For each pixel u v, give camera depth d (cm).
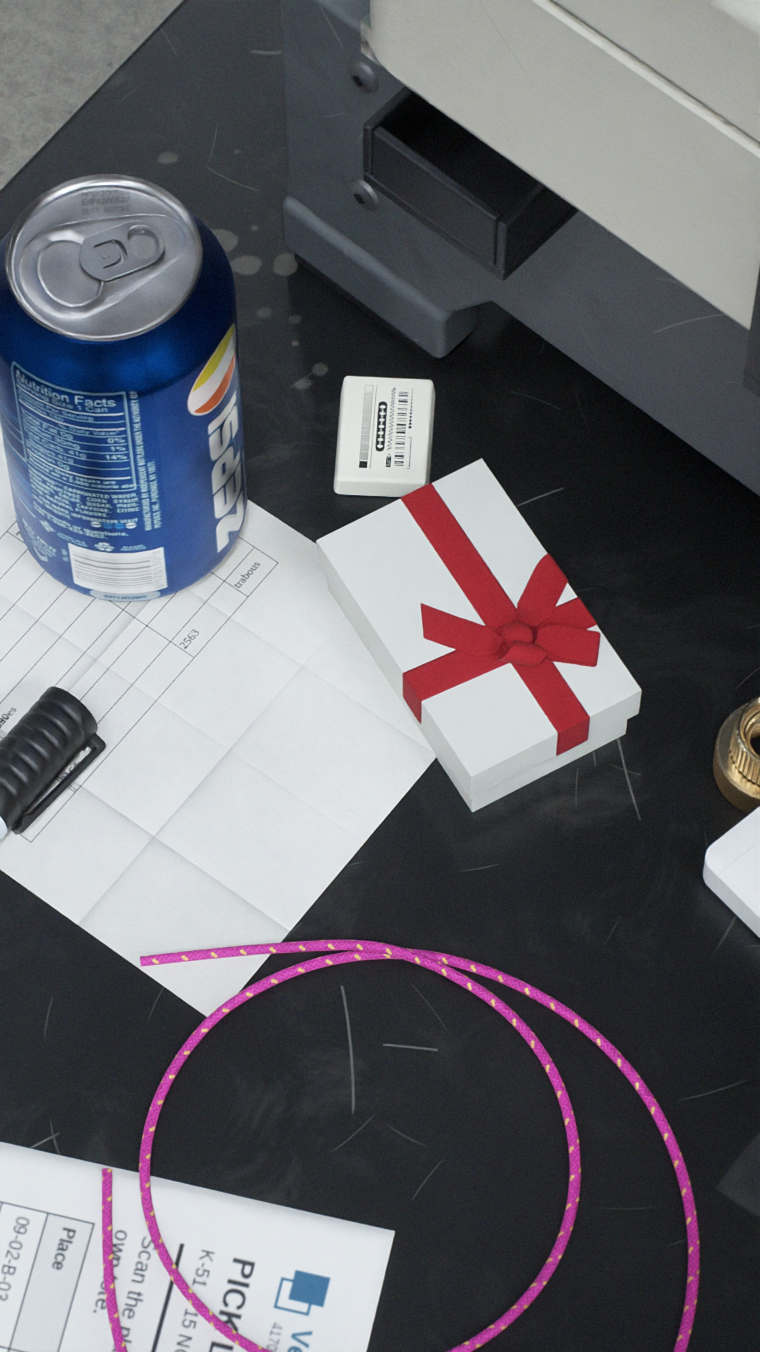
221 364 92.9
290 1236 92.2
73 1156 93.5
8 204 107.2
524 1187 92.5
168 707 99.2
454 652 96.8
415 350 104.2
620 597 100.2
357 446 102.0
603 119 76.9
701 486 101.7
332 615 100.3
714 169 75.2
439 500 99.0
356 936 95.9
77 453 93.6
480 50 78.6
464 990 95.1
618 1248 91.7
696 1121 93.1
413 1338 90.8
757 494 101.5
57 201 92.4
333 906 96.3
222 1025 94.9
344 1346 90.8
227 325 92.2
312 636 100.0
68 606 100.8
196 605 100.6
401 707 98.9
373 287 103.1
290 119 100.6
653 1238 91.8
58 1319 91.4
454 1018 94.7
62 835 97.6
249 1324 91.2
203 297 91.4
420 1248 91.9
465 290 100.0
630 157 77.2
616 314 95.0
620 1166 92.7
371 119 86.7
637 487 101.8
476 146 88.4
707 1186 92.3
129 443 93.0
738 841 95.2
